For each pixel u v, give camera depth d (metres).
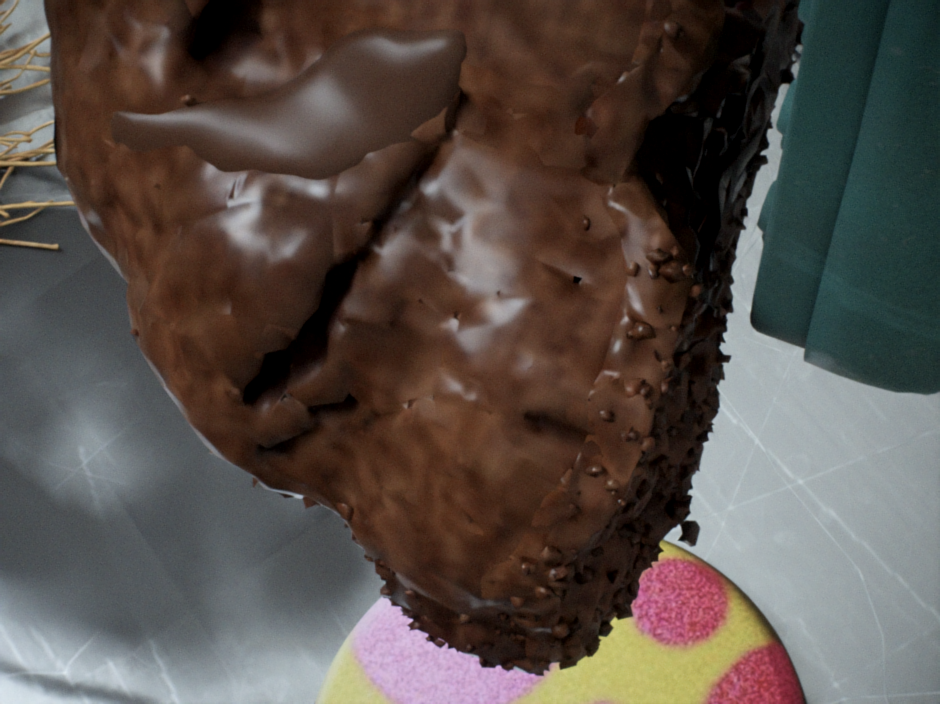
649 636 0.287
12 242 0.352
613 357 0.105
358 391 0.109
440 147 0.107
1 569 0.323
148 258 0.113
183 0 0.110
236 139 0.109
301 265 0.108
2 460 0.333
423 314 0.107
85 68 0.113
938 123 0.091
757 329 0.113
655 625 0.287
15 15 0.380
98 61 0.113
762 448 0.307
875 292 0.103
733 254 0.123
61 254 0.350
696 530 0.121
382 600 0.299
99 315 0.343
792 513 0.301
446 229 0.107
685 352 0.107
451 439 0.106
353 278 0.109
